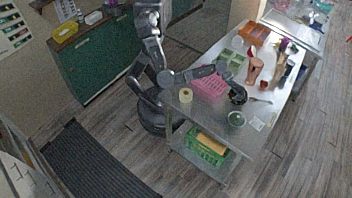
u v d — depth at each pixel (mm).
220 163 1574
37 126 2068
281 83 1379
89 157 1913
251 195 1691
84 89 2103
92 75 2101
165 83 1091
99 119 2200
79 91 2054
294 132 2087
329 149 1919
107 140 2046
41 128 2096
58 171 1789
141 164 1899
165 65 1085
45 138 2019
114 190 1722
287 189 1690
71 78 1875
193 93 1316
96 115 2231
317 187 1664
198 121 1191
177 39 3065
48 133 2061
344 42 3343
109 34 2019
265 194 1684
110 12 1568
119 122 2181
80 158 1901
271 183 1748
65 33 1605
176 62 2749
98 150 1967
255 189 1725
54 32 1657
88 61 1955
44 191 1240
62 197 1536
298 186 1695
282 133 2087
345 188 1641
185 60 2774
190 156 1746
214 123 1182
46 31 1629
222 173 1646
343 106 2305
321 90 2484
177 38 3081
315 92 2458
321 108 2287
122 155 1951
